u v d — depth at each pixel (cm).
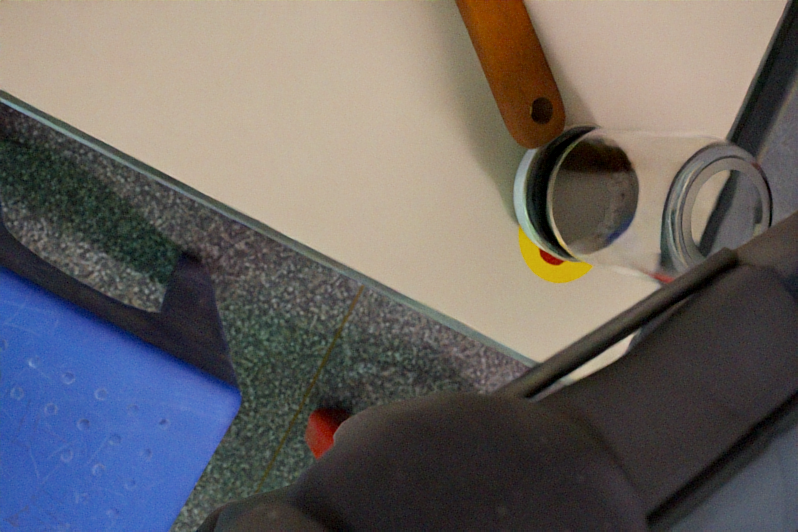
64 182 99.4
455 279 39.4
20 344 57.3
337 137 36.3
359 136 36.7
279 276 111.0
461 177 38.8
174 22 33.2
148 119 33.4
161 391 61.3
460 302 39.7
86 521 60.8
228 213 35.2
